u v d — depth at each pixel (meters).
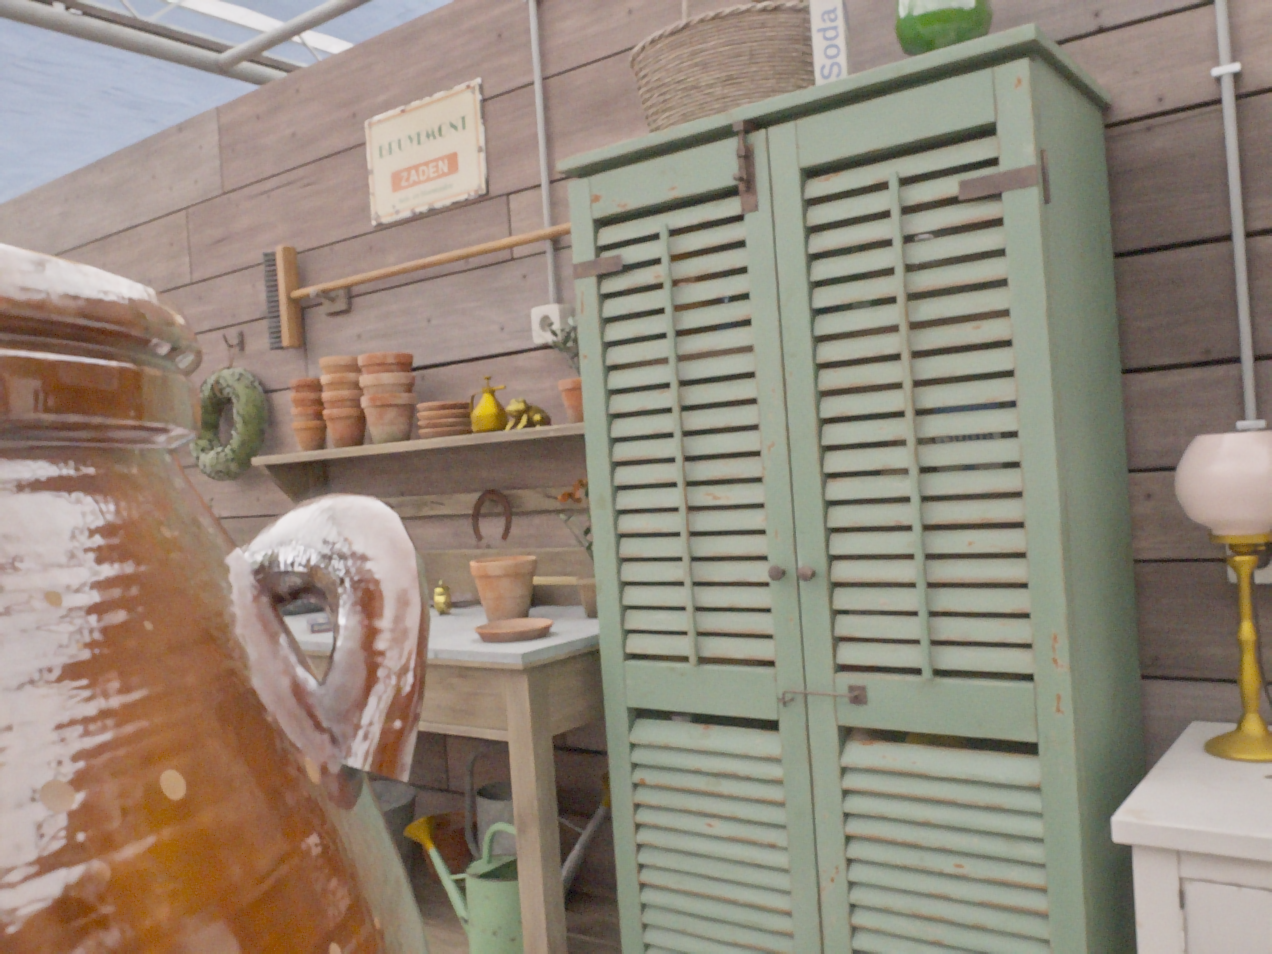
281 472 2.967
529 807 1.932
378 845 0.244
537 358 2.588
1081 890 1.511
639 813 1.971
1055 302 1.537
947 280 1.592
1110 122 1.820
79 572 0.189
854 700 1.700
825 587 1.722
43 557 0.184
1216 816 1.331
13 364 0.185
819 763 1.744
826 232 1.710
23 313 0.187
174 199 3.454
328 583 0.291
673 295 1.877
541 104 2.519
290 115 3.091
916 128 1.598
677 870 1.942
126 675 0.185
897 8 1.772
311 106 3.035
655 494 1.923
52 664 0.174
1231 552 1.699
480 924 2.118
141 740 0.181
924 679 1.634
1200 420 1.760
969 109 1.551
